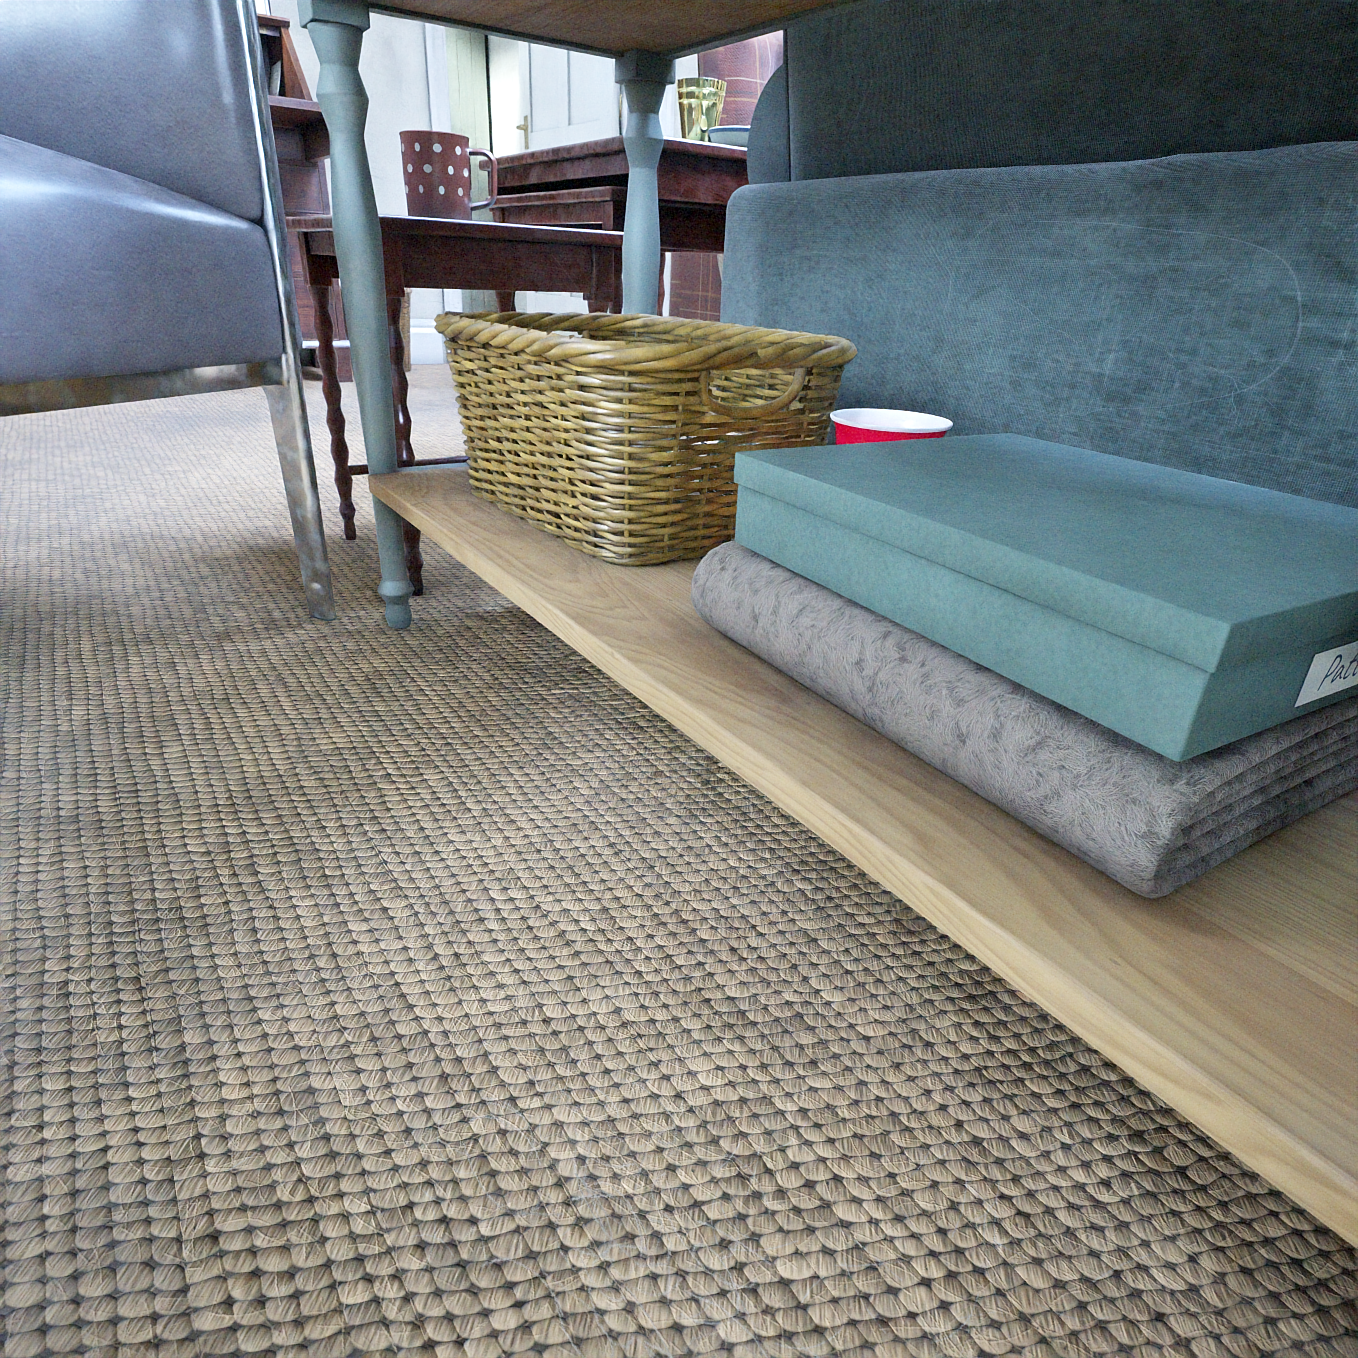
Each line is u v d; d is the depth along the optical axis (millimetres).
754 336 816
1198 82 652
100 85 766
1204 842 345
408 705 847
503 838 659
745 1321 364
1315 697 345
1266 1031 281
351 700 851
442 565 1235
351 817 675
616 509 667
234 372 855
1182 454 682
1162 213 660
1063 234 724
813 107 965
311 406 2438
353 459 1840
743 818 698
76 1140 423
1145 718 316
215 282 799
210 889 592
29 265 659
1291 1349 363
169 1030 485
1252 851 371
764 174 1100
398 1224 394
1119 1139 449
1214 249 631
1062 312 738
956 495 433
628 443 634
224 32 765
